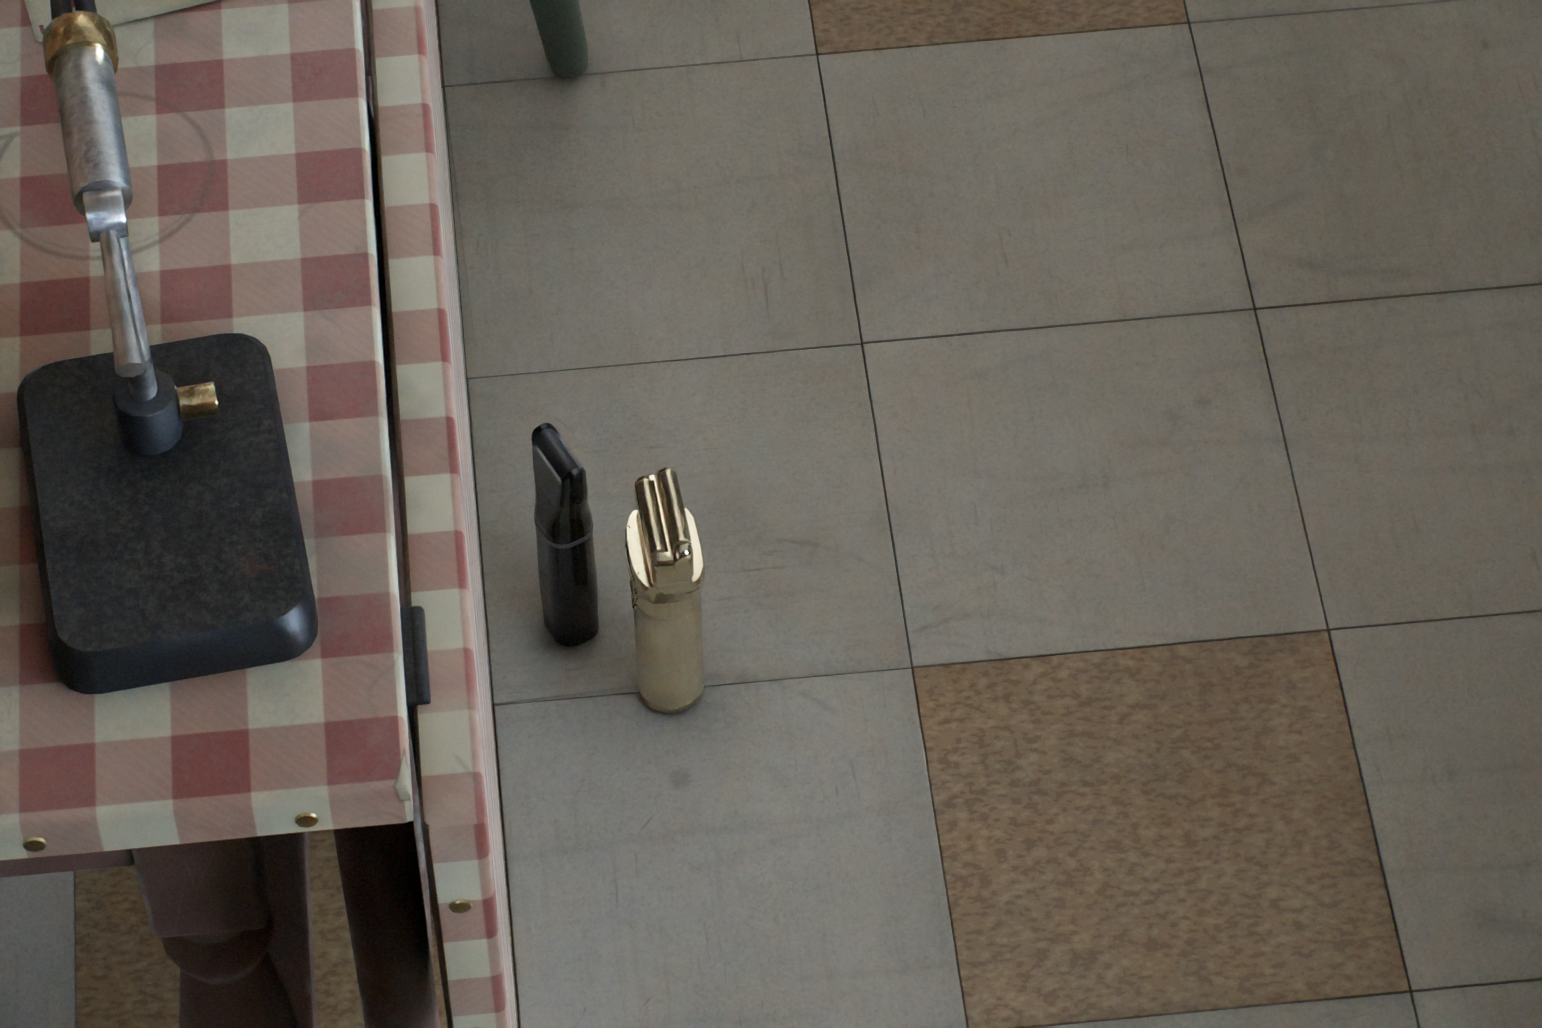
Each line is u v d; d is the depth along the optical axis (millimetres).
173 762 1410
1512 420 2413
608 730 2304
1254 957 2204
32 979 2220
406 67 1630
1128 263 2492
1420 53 2586
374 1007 1785
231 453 1465
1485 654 2315
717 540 2379
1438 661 2313
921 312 2475
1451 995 2187
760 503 2394
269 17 1616
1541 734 2282
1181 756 2282
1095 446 2411
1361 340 2451
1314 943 2208
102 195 1320
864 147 2554
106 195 1320
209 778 1406
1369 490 2386
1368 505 2379
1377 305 2467
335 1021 2199
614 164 2552
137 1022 2202
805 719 2304
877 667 2324
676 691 2286
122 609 1426
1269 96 2569
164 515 1450
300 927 2041
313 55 1603
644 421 2432
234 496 1454
